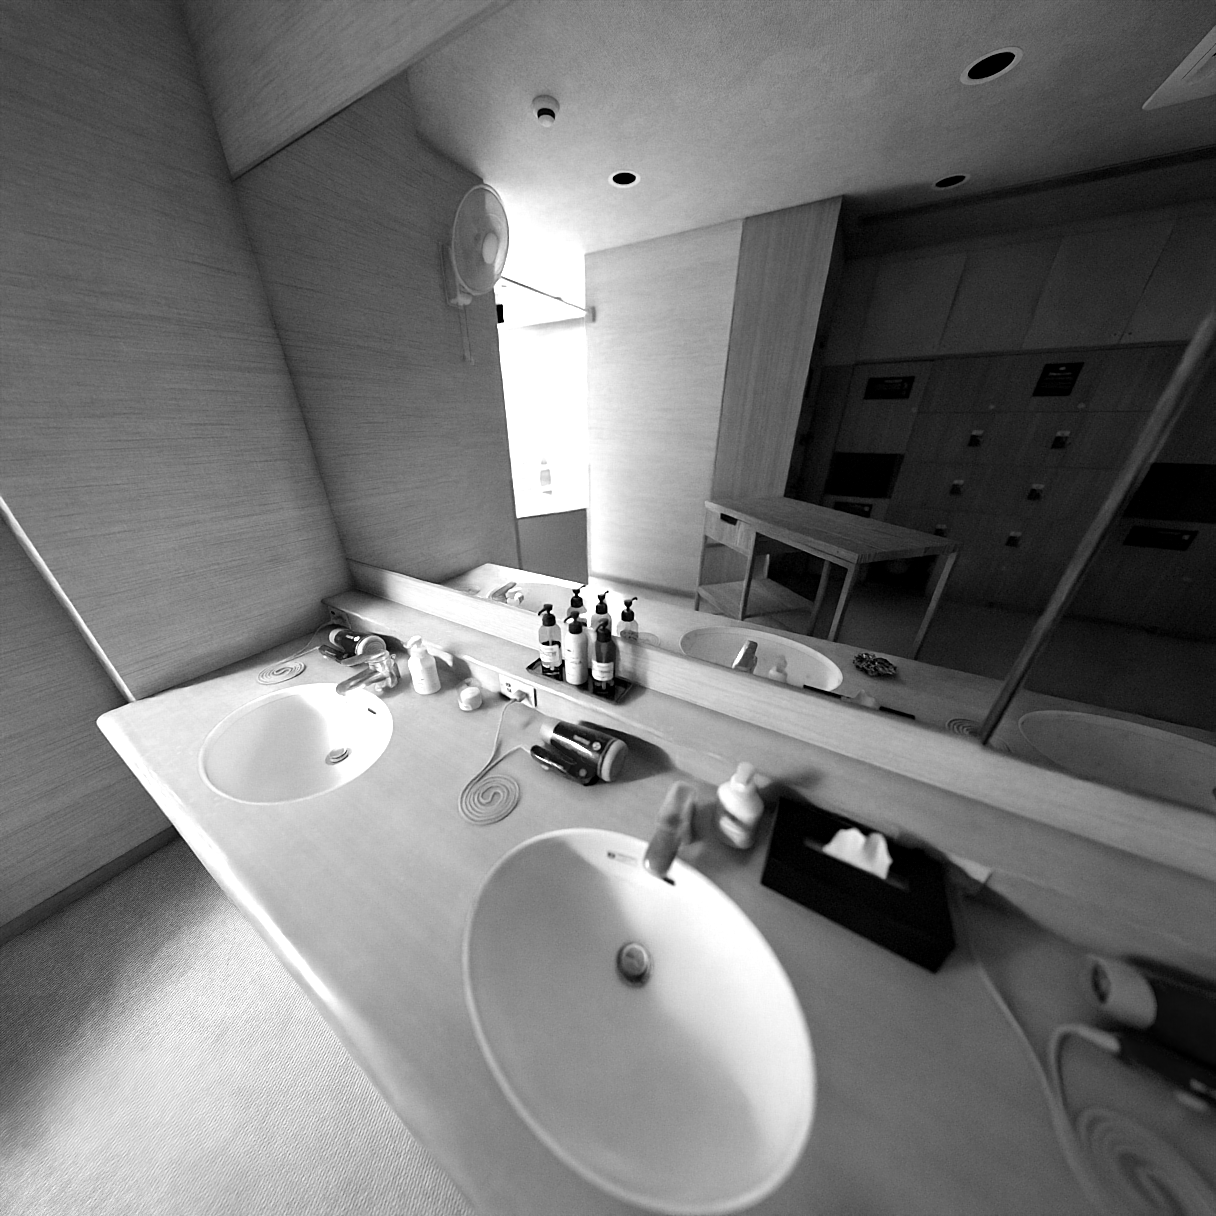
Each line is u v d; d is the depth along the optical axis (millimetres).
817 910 607
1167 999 466
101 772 1271
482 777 845
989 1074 462
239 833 732
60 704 1168
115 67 840
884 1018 505
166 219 942
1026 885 585
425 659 1065
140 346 951
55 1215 774
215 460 1108
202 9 864
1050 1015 507
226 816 764
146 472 1003
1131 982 481
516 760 887
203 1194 795
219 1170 820
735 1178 453
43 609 1105
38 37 763
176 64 906
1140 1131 423
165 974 1110
